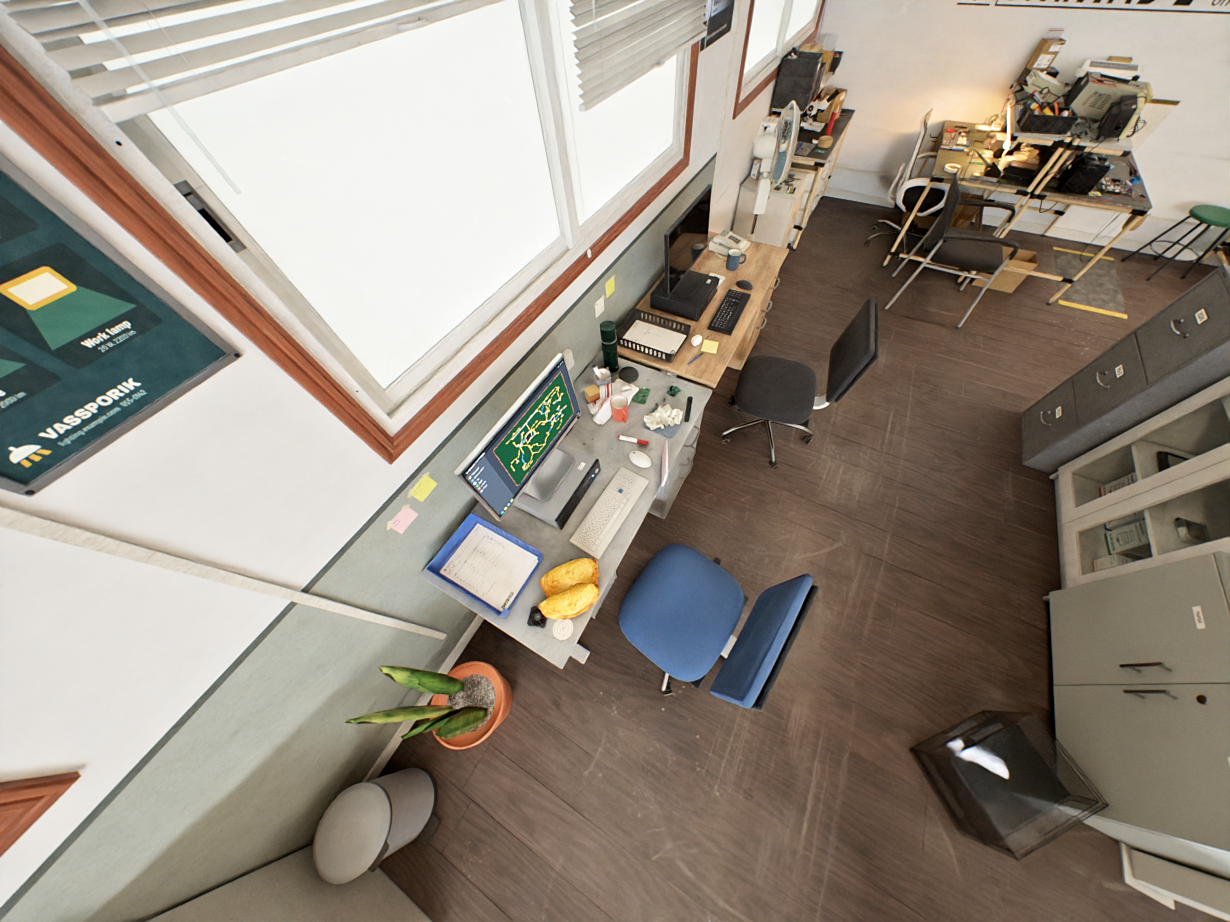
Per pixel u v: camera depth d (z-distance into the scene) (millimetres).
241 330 666
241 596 855
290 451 829
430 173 926
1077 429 2030
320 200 756
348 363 916
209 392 673
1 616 562
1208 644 1242
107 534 628
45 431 531
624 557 2106
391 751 1649
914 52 3207
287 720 1101
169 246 558
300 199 728
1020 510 2165
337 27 590
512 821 1536
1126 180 2690
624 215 1663
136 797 821
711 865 1446
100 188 488
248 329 672
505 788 1592
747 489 2304
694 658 1435
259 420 756
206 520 741
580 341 1763
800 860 1445
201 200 611
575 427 1688
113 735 741
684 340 1963
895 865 1428
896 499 2231
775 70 2730
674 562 1638
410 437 1084
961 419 2523
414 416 1083
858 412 2587
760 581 2007
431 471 1232
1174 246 3334
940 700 1698
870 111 3592
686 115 1830
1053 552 2030
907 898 1382
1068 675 1618
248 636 904
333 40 589
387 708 1520
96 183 484
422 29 798
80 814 743
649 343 1960
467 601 1299
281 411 784
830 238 3771
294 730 1139
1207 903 1201
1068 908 1354
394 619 1333
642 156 1677
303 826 1343
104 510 614
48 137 445
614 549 1378
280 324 728
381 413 993
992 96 3187
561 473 1441
